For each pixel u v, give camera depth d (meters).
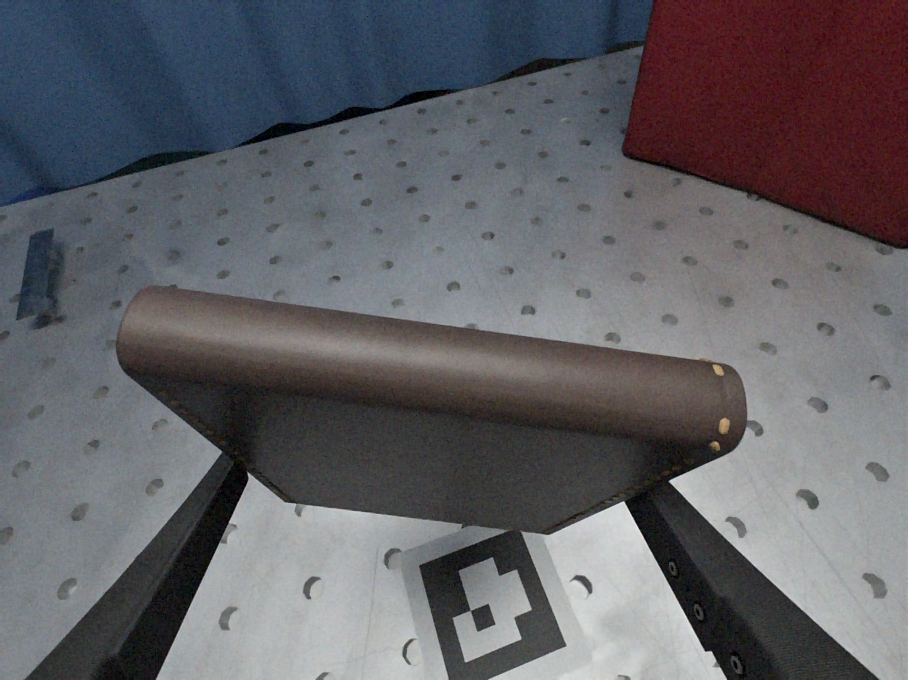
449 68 0.609
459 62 0.602
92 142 0.552
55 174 0.557
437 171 0.524
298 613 0.279
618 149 0.519
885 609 0.255
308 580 0.290
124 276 0.468
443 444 0.085
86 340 0.422
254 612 0.281
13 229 0.531
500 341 0.073
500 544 0.291
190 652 0.272
